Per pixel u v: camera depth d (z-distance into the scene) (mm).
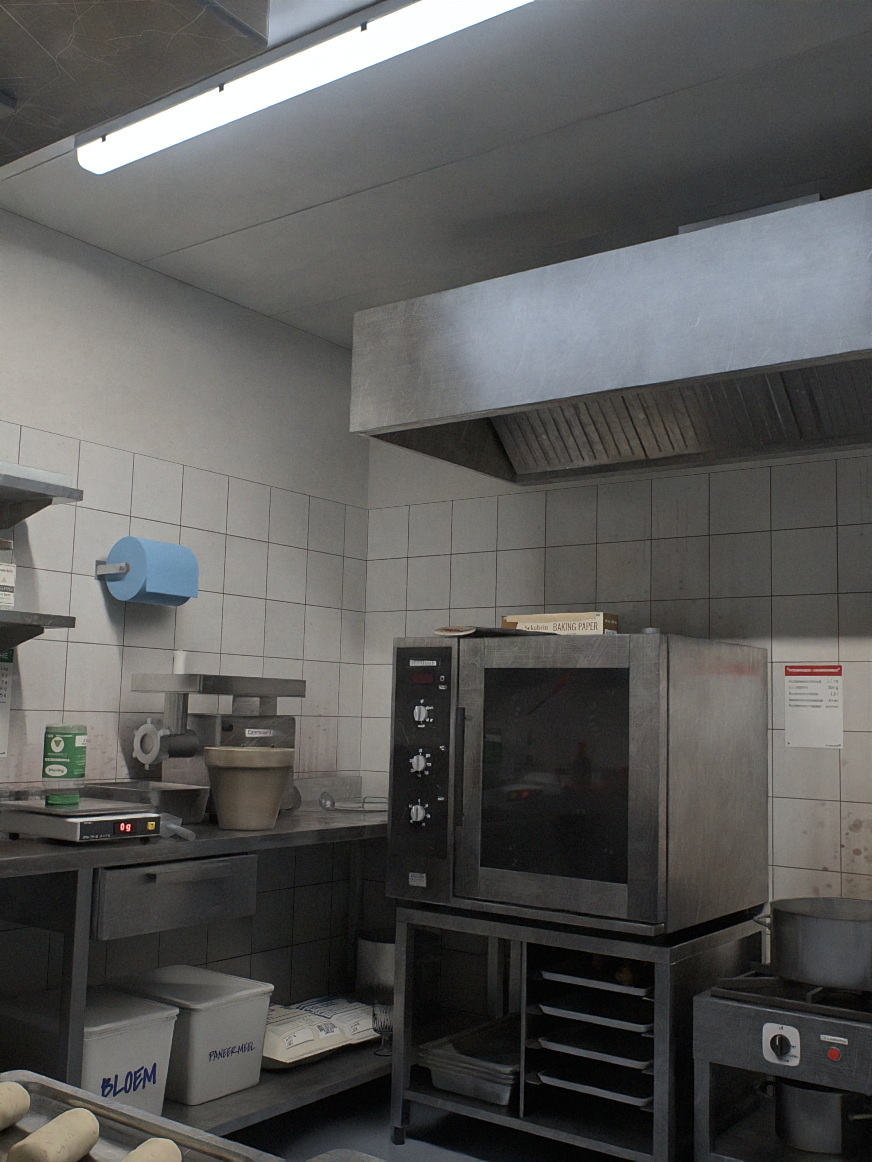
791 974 2870
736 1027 2789
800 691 3412
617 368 2835
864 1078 2603
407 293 3829
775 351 2598
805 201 3034
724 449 3552
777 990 3245
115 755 3475
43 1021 2769
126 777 3504
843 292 2520
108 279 3534
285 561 4106
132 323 3601
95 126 2769
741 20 2281
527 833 3061
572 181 2994
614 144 2794
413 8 2201
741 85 2516
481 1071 3195
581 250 3437
